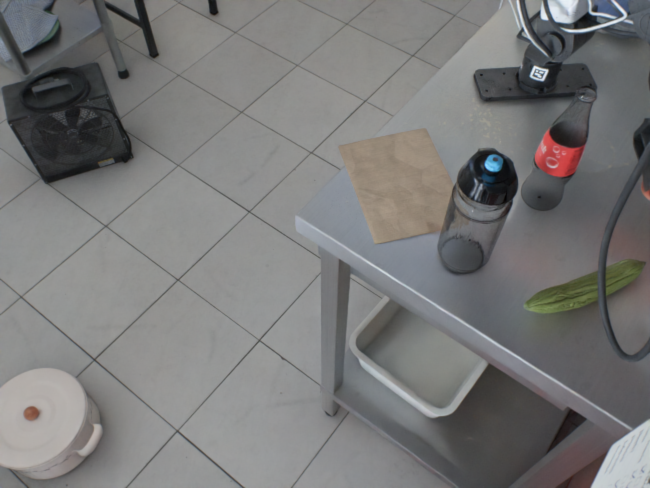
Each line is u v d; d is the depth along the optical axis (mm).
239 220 1968
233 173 2077
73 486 1514
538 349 775
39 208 1990
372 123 2213
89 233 1936
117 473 1531
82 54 2412
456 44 2461
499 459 1362
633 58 1087
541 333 787
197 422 1604
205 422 1604
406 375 1466
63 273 1854
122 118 2218
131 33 2485
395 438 1386
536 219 888
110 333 1744
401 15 2563
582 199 909
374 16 2557
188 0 2610
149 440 1577
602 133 984
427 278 832
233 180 2060
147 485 1516
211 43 2454
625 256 854
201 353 1712
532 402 1435
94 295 1812
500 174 694
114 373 1678
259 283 1839
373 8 2587
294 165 2099
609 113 1010
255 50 2432
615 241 868
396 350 1502
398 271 837
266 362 1698
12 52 1903
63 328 1752
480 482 1334
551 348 776
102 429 1495
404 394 1394
